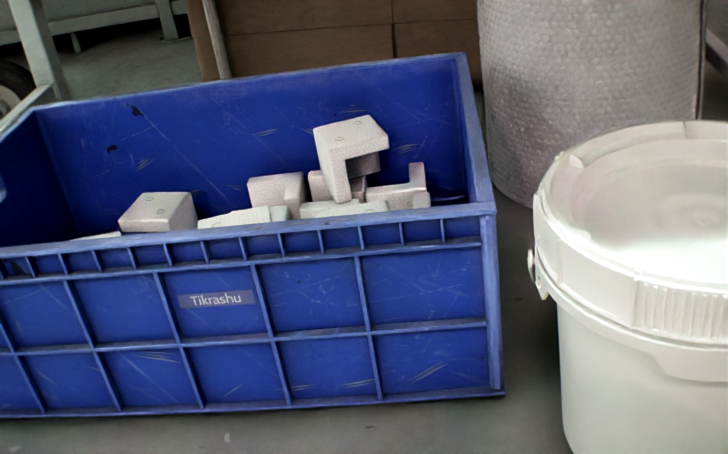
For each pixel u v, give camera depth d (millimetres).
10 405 796
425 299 683
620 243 554
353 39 1368
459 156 1020
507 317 843
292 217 974
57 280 685
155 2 1981
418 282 674
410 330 690
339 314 698
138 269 675
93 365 753
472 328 698
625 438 575
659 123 647
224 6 1344
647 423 551
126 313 714
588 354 567
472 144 725
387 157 1028
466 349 711
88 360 750
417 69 960
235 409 757
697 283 456
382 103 987
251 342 709
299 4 1335
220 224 774
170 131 1026
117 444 755
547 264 565
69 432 779
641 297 480
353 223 633
